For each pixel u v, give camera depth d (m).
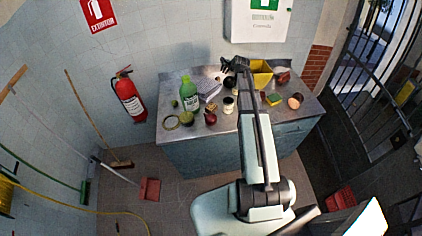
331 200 1.153
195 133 0.871
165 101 1.042
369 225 0.158
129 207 1.386
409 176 1.040
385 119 1.847
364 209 0.186
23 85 0.595
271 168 0.373
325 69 1.434
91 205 1.271
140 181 1.575
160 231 1.246
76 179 1.167
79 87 1.014
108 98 1.203
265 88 1.074
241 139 0.444
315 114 0.908
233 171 1.616
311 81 1.592
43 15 0.435
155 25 0.824
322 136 1.788
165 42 0.939
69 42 0.693
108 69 0.983
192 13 0.809
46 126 0.834
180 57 1.061
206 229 0.435
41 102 0.826
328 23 0.981
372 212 0.172
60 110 1.092
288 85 1.091
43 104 0.852
